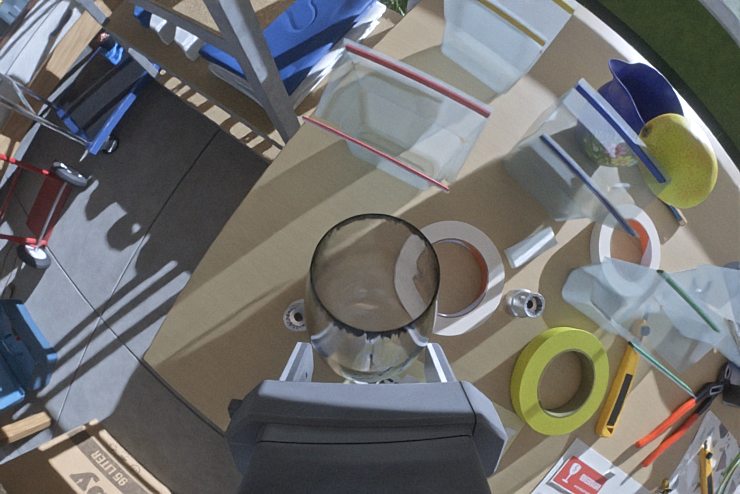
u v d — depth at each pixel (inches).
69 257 46.20
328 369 12.87
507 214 13.74
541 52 14.74
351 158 13.76
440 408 4.64
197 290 13.00
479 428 4.45
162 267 46.82
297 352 7.16
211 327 12.86
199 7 12.76
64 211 46.99
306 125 13.85
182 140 48.98
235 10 10.65
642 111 12.03
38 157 47.83
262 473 3.44
